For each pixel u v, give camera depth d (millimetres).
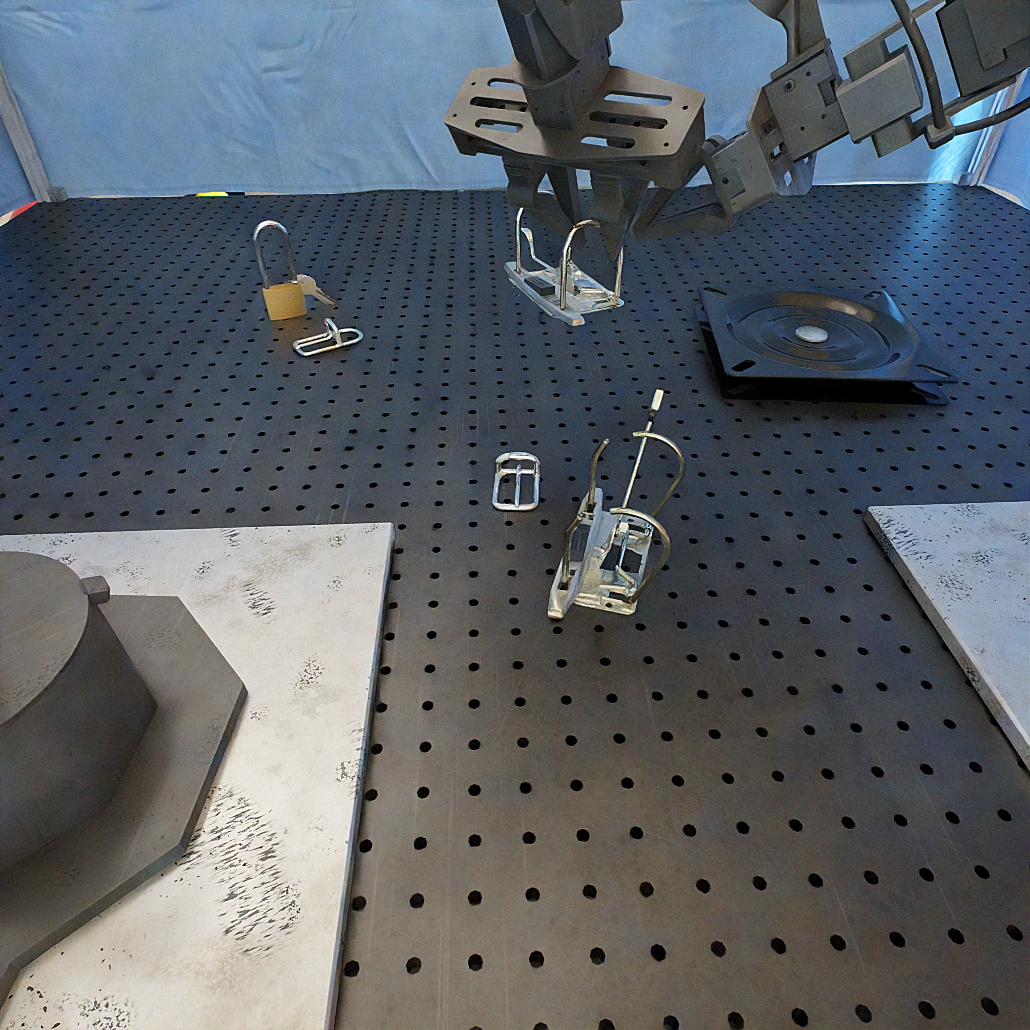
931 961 288
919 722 374
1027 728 355
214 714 353
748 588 449
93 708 305
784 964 287
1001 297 794
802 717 376
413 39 998
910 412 609
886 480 535
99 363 683
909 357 633
